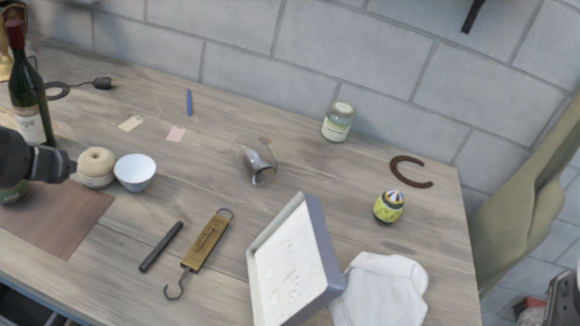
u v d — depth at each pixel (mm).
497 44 842
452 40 867
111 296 547
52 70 981
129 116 903
